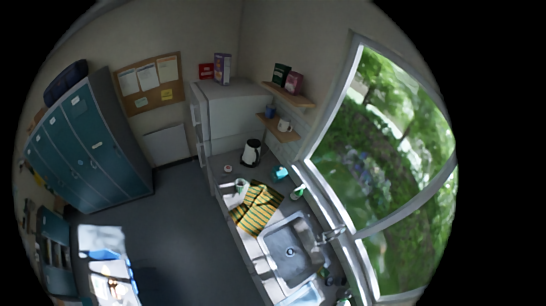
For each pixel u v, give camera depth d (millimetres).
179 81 1240
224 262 1494
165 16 538
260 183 1113
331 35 324
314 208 967
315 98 672
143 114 1354
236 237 1307
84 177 1000
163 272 1316
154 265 1347
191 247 1567
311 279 680
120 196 1567
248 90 982
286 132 921
